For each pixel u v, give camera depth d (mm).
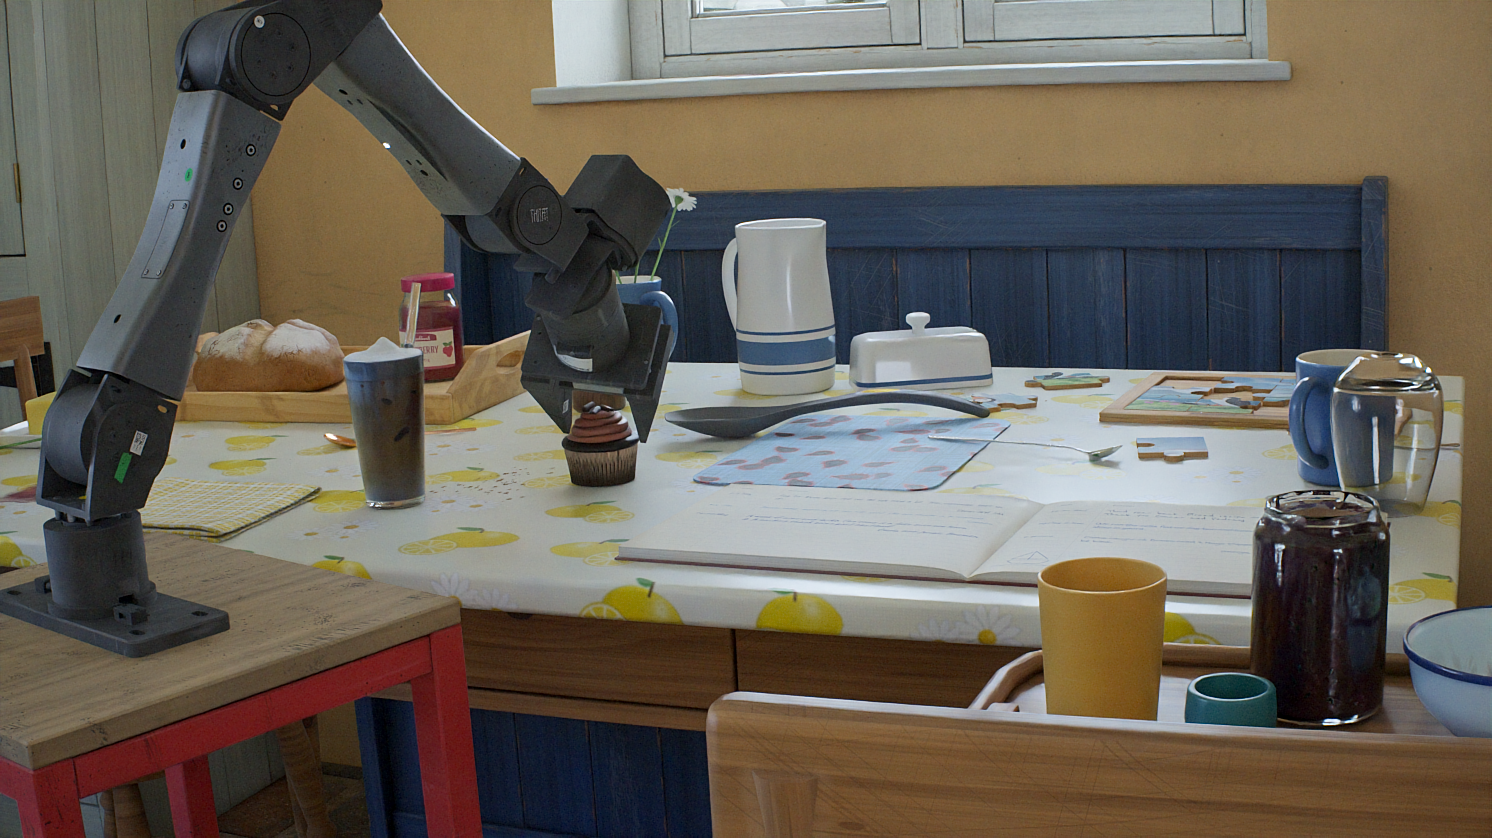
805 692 1321
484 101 2701
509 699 1415
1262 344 2337
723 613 1244
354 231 2827
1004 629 1174
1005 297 2450
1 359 2181
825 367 1925
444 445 1760
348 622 1127
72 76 2477
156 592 1160
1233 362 2355
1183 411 1692
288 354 2020
